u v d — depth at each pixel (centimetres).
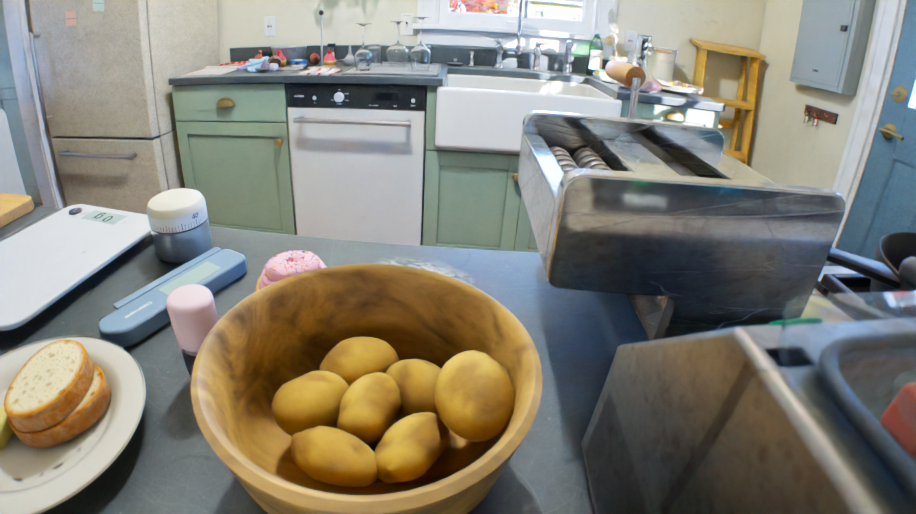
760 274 23.4
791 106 179.0
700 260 23.5
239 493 19.0
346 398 20.3
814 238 22.1
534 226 30.4
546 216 26.6
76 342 22.8
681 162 37.6
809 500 6.2
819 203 21.2
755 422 8.5
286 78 178.3
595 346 30.7
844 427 6.5
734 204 22.0
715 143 36.5
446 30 222.4
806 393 7.6
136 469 19.2
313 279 25.2
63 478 16.1
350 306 26.4
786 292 23.6
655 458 13.1
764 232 22.4
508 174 185.1
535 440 23.0
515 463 21.5
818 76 149.8
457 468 19.7
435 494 12.5
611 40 196.5
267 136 191.7
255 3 228.8
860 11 124.5
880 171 124.4
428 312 25.9
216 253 39.0
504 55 223.9
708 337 11.4
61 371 20.3
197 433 22.2
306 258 31.8
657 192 22.4
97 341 26.0
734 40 204.8
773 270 23.2
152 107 182.5
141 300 31.2
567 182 22.9
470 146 178.1
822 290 36.0
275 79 179.0
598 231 23.6
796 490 6.6
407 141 185.0
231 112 188.5
